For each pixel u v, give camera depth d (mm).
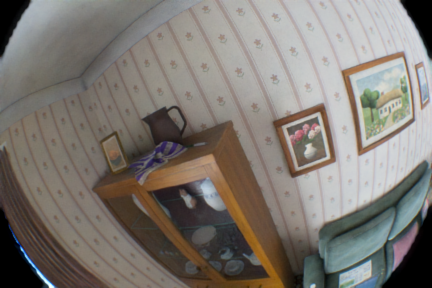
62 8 272
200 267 888
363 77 635
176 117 957
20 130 479
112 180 815
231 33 747
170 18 770
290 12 641
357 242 649
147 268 960
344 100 715
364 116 698
